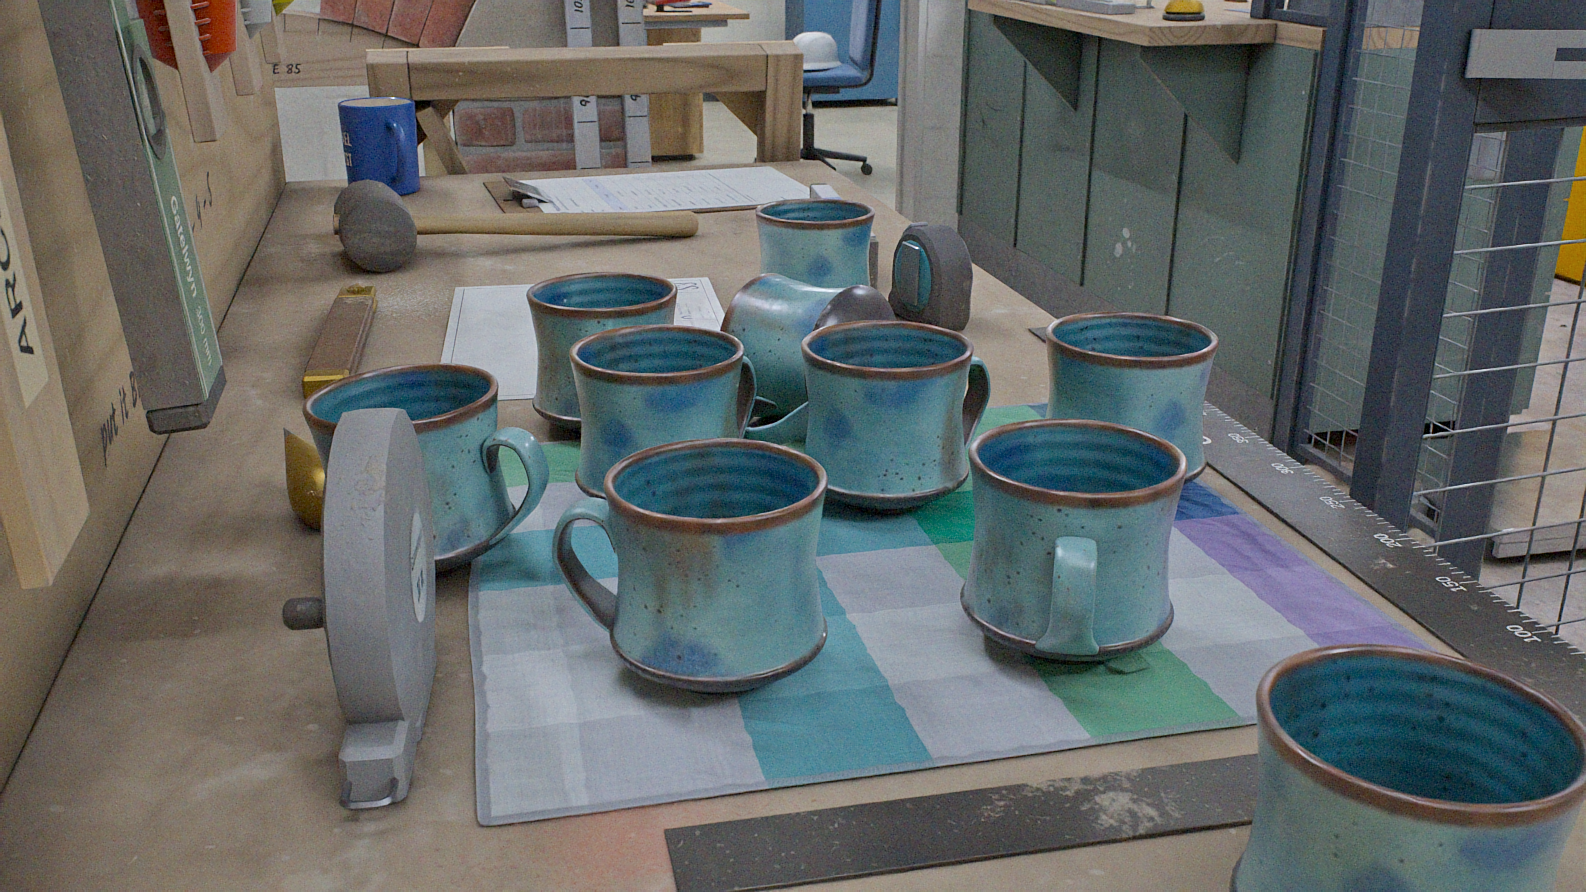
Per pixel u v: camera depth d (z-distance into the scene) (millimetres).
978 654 620
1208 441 861
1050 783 531
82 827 510
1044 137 4106
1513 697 433
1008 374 988
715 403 723
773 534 547
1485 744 441
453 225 1297
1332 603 665
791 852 492
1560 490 2832
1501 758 437
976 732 563
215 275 1105
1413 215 1058
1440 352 3107
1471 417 2472
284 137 3724
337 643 501
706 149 7096
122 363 778
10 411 406
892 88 8446
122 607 666
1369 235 2968
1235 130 3089
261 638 638
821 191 1366
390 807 520
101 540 703
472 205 1524
